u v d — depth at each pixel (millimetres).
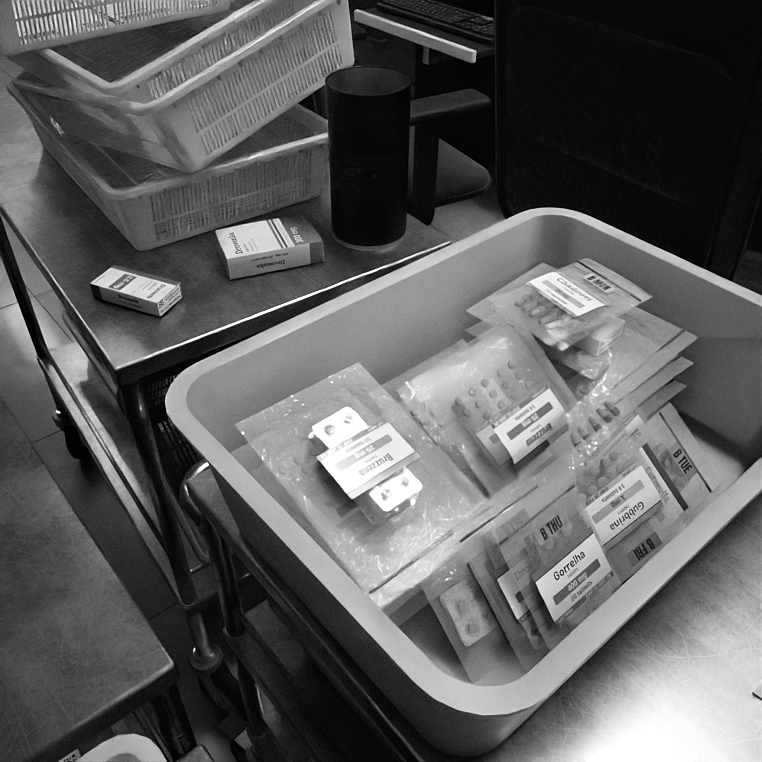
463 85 2626
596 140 1211
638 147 1154
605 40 1099
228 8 1070
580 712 555
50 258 955
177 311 869
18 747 495
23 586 588
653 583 465
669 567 474
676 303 756
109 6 1037
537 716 553
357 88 933
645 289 778
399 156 907
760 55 941
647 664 584
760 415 726
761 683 570
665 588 637
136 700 532
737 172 1056
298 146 987
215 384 627
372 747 790
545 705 559
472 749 509
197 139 880
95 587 588
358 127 868
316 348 685
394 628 440
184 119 857
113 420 1380
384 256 962
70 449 1661
